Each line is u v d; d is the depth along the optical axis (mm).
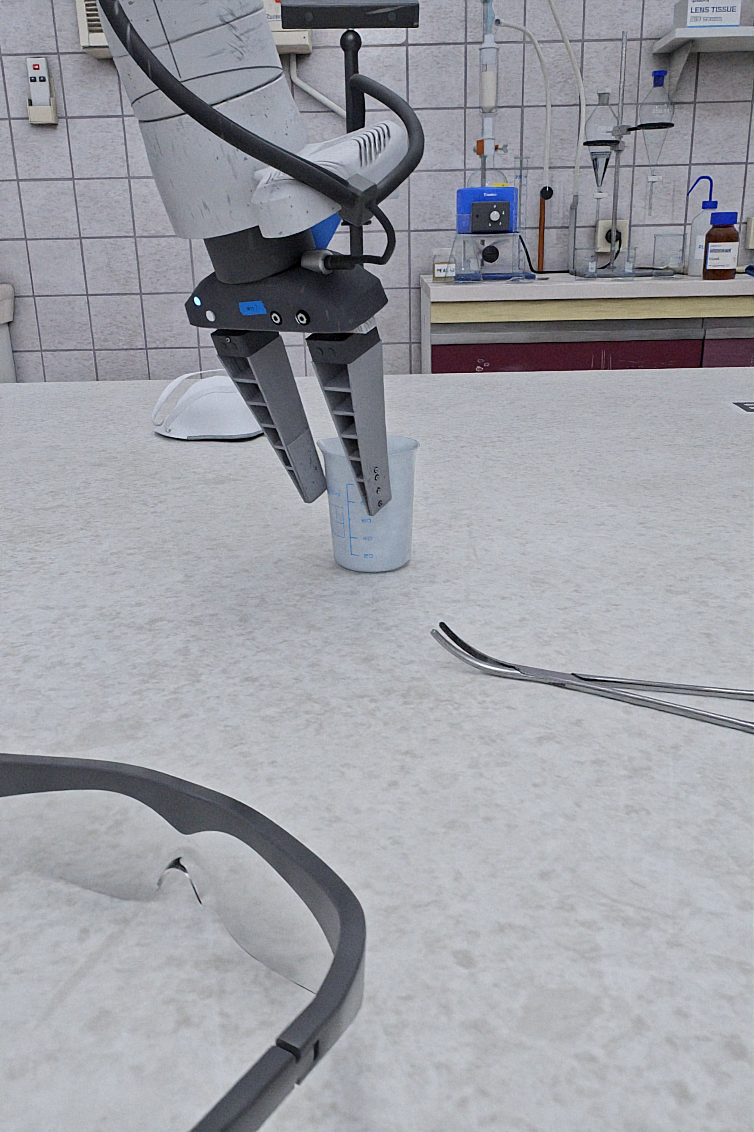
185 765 365
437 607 513
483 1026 242
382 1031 241
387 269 2620
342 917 216
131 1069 232
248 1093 166
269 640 476
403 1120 217
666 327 2080
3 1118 220
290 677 435
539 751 369
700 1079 226
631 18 2415
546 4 2406
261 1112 168
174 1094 225
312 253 450
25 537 650
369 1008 248
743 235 2586
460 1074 228
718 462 813
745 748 368
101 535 651
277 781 353
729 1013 244
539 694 414
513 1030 241
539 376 1313
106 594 542
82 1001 253
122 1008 250
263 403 527
